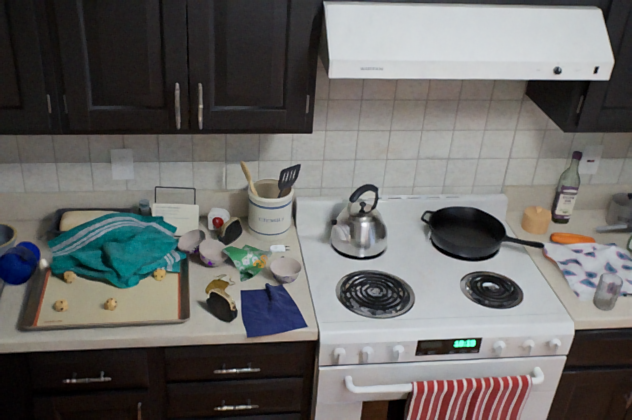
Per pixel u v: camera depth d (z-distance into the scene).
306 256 2.358
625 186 2.673
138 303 2.103
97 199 2.443
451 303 2.186
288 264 2.262
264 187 2.459
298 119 2.038
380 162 2.517
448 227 2.521
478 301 2.199
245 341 2.042
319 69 2.310
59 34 1.836
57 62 1.893
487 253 2.377
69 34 1.838
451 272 2.323
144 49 1.883
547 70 1.899
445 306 2.172
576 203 2.686
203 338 2.018
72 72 1.891
